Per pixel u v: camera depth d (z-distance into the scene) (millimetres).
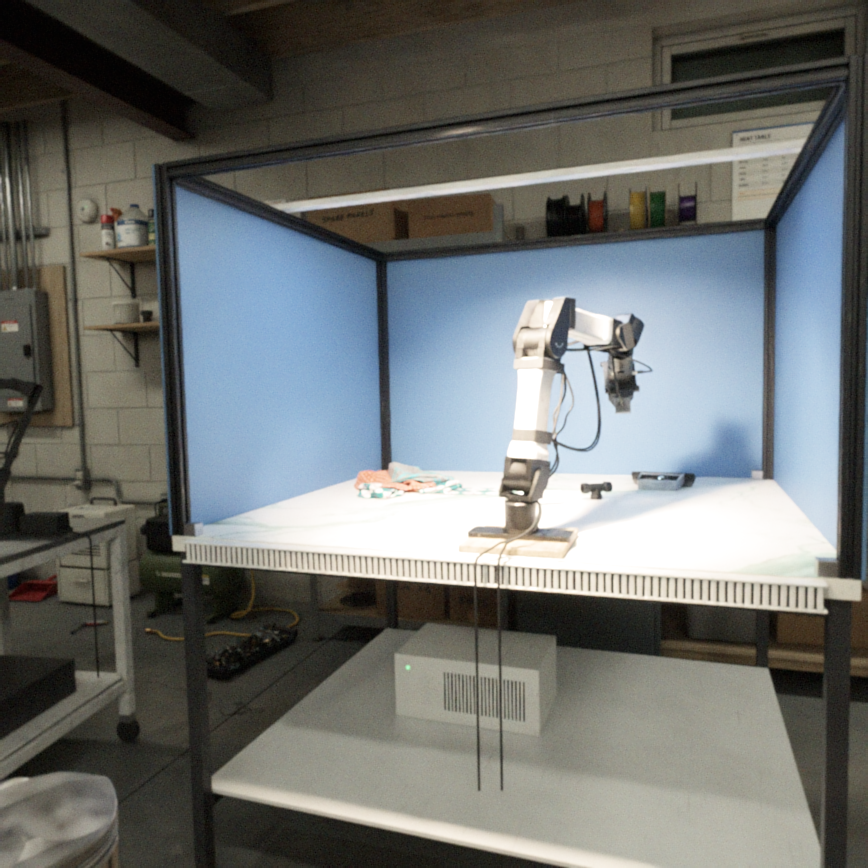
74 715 1978
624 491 1957
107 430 3920
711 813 1436
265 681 2672
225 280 1675
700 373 2185
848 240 1040
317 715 1900
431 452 2506
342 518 1653
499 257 2371
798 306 1662
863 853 1642
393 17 2999
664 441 2236
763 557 1215
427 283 2464
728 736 1742
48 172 3918
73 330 3915
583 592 1181
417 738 1766
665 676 2099
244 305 1748
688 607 2576
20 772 2071
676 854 1315
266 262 1839
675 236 2170
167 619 3414
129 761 2119
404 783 1568
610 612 2444
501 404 2406
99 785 341
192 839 1747
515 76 3070
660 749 1688
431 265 2454
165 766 2086
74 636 3207
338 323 2224
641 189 2941
